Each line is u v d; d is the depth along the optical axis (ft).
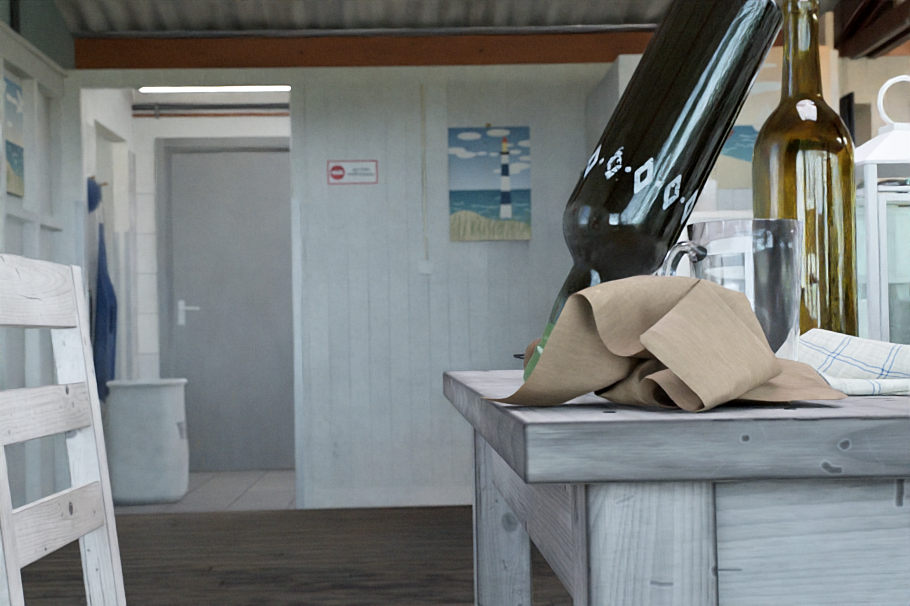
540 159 25.096
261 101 32.534
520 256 25.052
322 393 24.933
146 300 32.388
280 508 25.014
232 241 32.644
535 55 26.859
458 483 24.950
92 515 5.618
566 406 2.900
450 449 24.961
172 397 26.331
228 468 32.538
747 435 2.419
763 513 2.592
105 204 32.414
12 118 22.273
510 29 26.484
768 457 2.419
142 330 32.373
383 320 24.981
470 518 23.048
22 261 5.192
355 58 26.789
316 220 24.992
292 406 32.596
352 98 25.051
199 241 32.629
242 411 32.571
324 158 25.016
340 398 24.939
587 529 2.516
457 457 24.959
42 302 5.362
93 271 28.027
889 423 2.427
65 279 5.722
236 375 32.585
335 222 25.000
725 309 2.683
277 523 22.964
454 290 25.017
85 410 5.731
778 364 2.719
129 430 26.118
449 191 24.953
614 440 2.411
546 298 25.049
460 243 25.036
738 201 21.121
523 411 2.734
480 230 24.951
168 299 32.395
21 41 21.994
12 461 22.272
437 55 26.822
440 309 25.007
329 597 16.238
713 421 2.419
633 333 2.763
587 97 25.133
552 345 2.721
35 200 23.086
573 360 2.752
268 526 22.613
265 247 32.657
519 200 24.975
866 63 25.246
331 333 24.959
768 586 2.589
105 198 32.416
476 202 24.959
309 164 25.009
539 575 17.424
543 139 25.104
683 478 2.415
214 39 26.743
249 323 32.614
